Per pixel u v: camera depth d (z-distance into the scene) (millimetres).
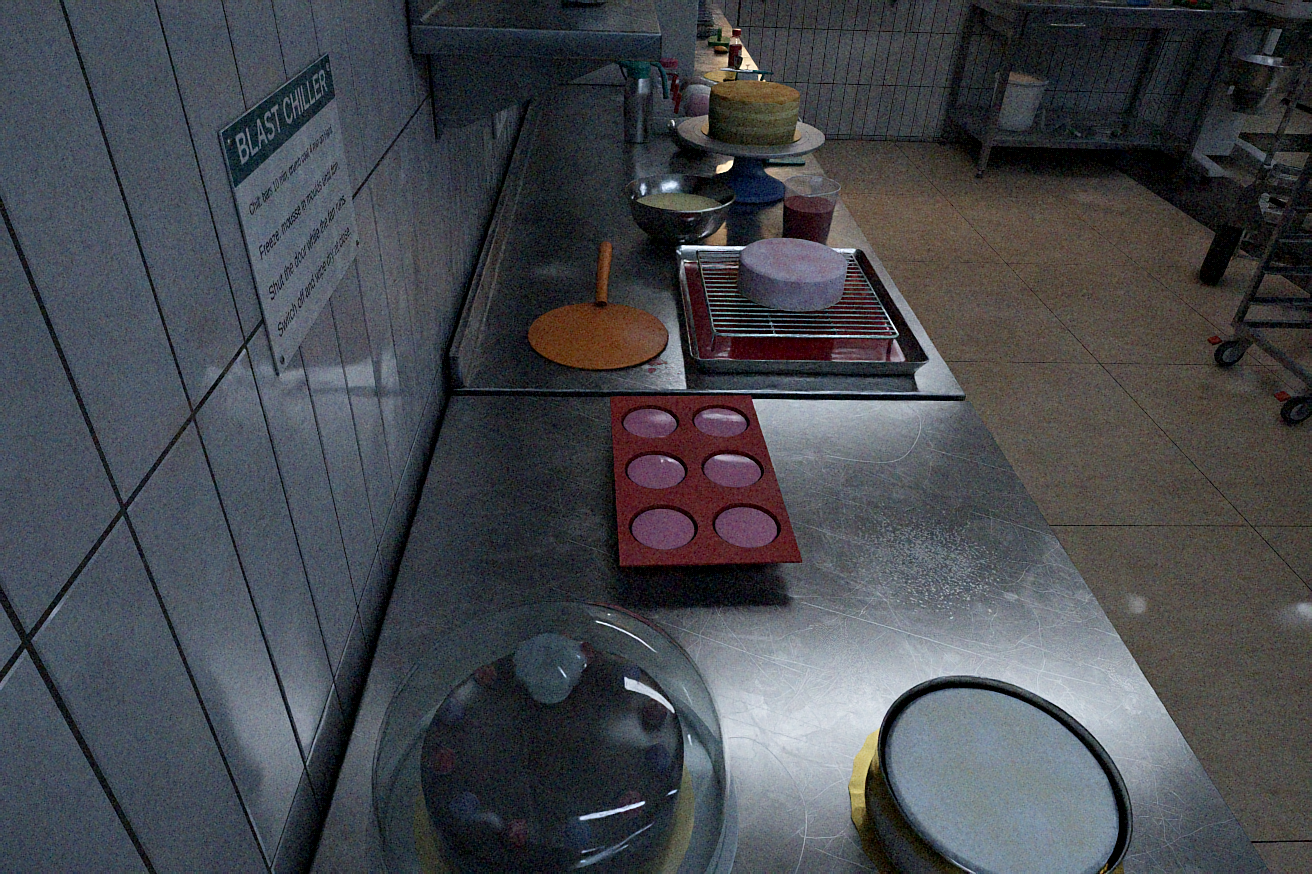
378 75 799
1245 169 5251
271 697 556
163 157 417
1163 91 5369
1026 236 4168
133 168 391
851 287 1329
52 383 335
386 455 839
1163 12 4441
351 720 731
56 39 336
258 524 533
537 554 869
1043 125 4876
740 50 2812
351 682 730
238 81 500
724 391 1147
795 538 904
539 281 1406
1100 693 751
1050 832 585
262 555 540
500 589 826
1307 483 2565
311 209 617
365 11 755
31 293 322
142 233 399
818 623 806
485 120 1479
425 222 1007
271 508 554
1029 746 642
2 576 308
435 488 950
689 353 1225
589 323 1277
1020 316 3432
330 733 676
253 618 527
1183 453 2673
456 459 996
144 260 402
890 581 856
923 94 5319
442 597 815
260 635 538
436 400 1079
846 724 714
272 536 556
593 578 844
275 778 564
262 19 533
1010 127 4930
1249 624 2075
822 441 1055
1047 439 2707
